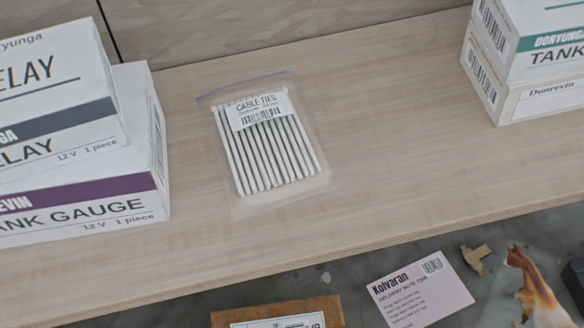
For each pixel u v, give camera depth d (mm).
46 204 490
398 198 540
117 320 1043
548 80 534
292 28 644
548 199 530
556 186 536
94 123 458
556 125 573
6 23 561
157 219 536
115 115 459
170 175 569
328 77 625
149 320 1039
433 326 1003
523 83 533
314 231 526
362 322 1014
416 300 1027
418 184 546
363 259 1078
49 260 527
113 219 525
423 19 663
